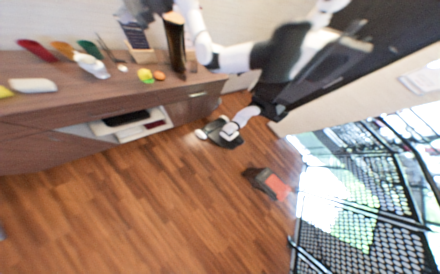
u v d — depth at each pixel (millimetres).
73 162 1011
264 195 1486
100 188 1003
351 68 1074
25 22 427
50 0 409
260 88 507
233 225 1232
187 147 1399
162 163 1240
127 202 1025
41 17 433
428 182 851
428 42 757
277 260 1240
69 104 462
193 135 1487
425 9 705
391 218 885
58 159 828
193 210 1166
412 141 1750
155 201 1094
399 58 866
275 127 1863
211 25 755
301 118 1429
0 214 788
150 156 1229
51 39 495
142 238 968
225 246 1136
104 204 973
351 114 1043
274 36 255
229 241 1164
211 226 1163
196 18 338
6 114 390
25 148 582
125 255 901
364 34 914
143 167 1169
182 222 1099
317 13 297
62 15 450
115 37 587
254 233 1270
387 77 779
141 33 523
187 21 346
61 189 926
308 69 331
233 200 1334
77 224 882
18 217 807
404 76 725
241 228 1247
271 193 1051
